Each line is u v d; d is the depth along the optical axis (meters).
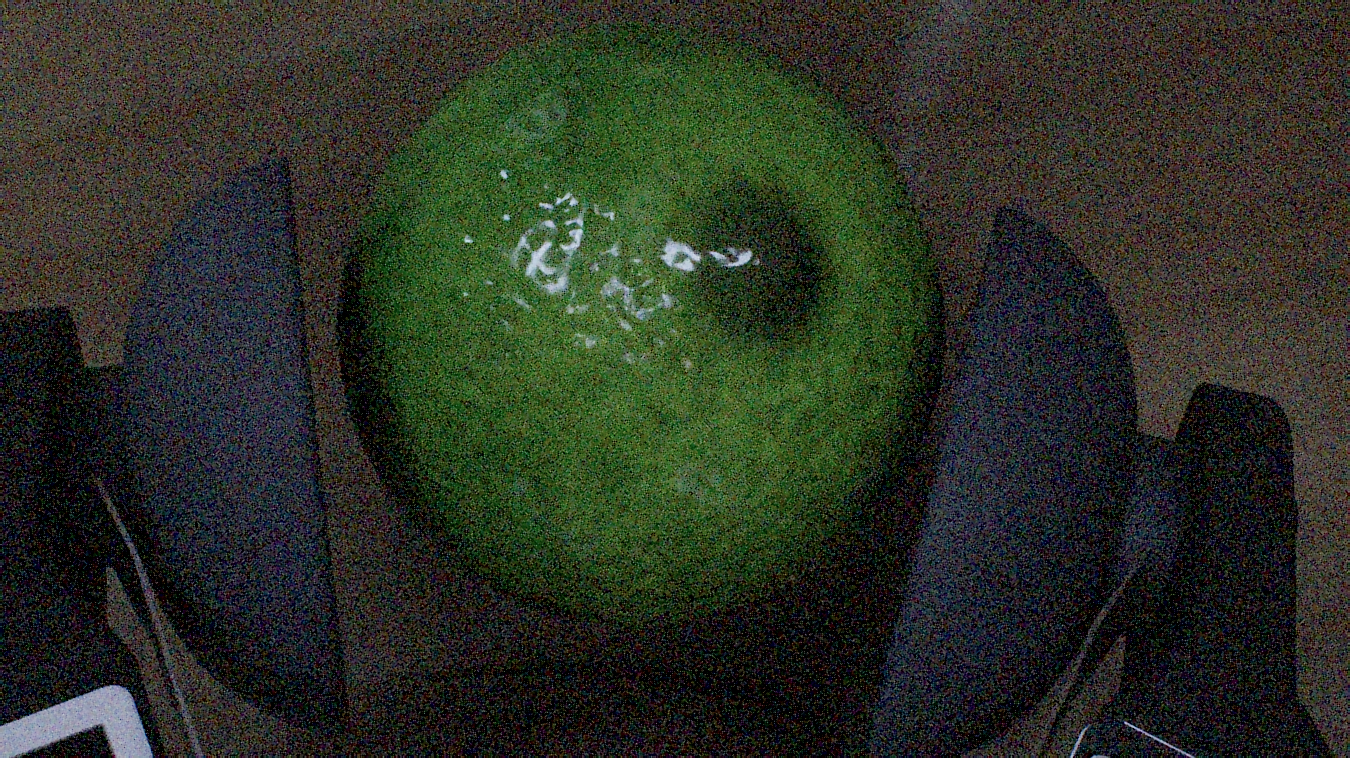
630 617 0.102
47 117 0.121
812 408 0.093
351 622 0.158
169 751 0.170
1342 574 0.166
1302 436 0.152
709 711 0.136
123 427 0.096
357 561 0.153
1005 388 0.089
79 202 0.126
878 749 0.096
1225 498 0.090
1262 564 0.085
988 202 0.132
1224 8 0.122
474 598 0.157
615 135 0.091
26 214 0.126
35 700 0.073
